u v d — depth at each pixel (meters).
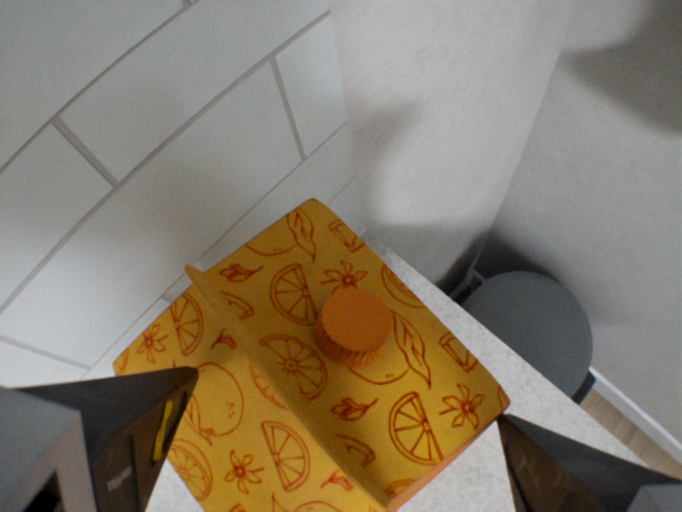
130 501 0.076
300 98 0.202
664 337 0.738
